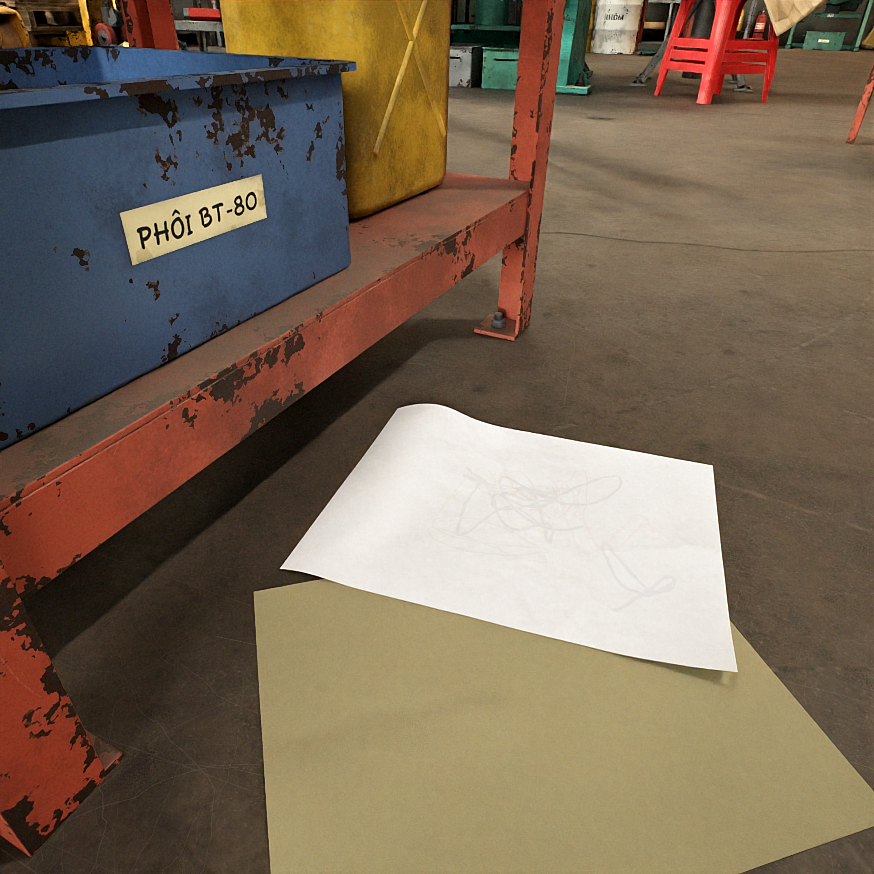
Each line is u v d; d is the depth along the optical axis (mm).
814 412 600
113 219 261
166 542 436
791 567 429
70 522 251
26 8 4264
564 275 900
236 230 325
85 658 357
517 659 362
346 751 314
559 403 604
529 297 722
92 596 395
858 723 335
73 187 242
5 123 215
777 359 693
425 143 572
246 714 331
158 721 327
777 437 563
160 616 383
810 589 413
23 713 250
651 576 418
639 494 490
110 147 252
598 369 663
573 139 1887
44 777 268
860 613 397
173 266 295
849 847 284
